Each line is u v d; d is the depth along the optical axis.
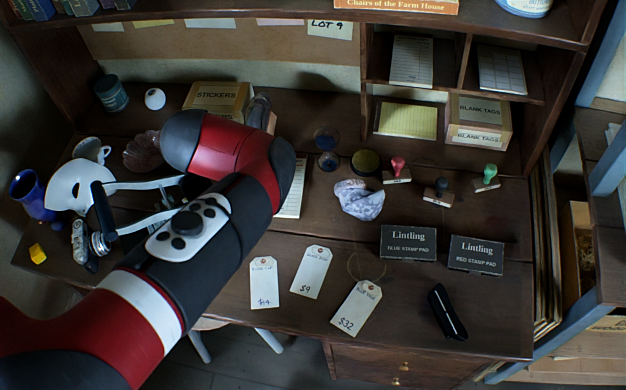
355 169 0.995
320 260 0.901
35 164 1.322
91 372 0.293
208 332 1.612
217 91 1.116
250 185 0.495
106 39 1.099
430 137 1.030
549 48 0.794
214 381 1.511
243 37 1.029
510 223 0.903
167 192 1.026
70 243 0.976
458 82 0.829
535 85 0.837
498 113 0.974
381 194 0.878
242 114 1.083
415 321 0.817
